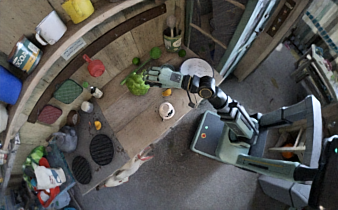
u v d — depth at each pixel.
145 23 0.545
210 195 1.119
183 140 1.360
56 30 0.183
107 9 0.227
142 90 0.576
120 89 0.670
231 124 0.488
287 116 0.449
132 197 1.137
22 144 0.314
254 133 0.529
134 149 0.557
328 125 0.425
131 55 0.676
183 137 1.372
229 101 0.443
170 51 0.735
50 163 0.509
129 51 0.638
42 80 0.316
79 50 0.395
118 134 0.584
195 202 1.100
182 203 1.103
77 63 0.416
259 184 1.091
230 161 0.654
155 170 1.255
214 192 1.128
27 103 0.284
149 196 1.145
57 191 0.413
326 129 0.471
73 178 0.504
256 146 0.660
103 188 1.164
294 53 1.846
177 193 1.152
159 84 0.422
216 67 0.824
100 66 0.496
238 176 1.169
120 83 0.665
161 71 0.403
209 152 1.061
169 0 0.496
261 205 0.964
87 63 0.482
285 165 0.268
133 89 0.552
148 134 0.580
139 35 0.590
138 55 0.720
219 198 1.094
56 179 0.402
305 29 1.563
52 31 0.172
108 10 0.224
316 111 0.257
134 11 0.439
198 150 1.074
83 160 0.532
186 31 0.765
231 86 1.563
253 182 1.115
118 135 0.582
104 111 0.630
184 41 0.880
